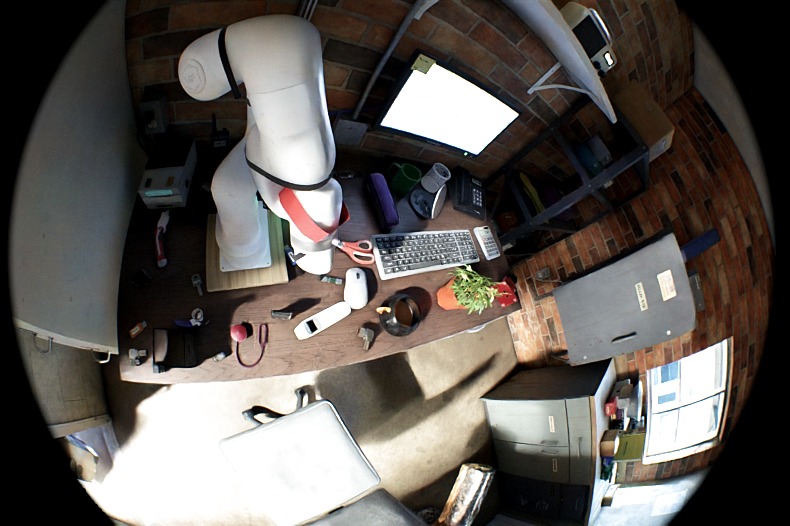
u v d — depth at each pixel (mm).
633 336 794
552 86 559
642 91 412
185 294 409
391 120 631
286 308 522
